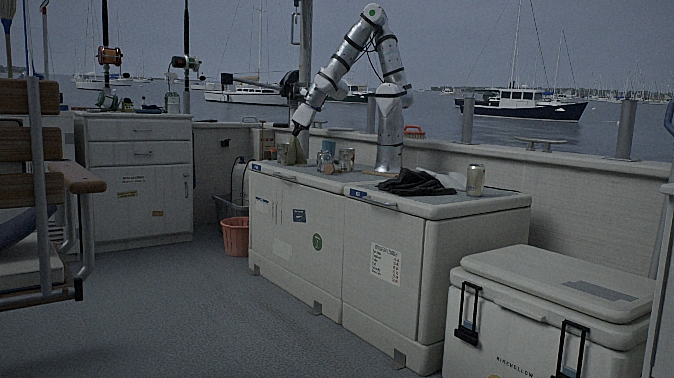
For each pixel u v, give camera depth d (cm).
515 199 192.1
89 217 119.2
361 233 198.3
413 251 175.1
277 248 255.4
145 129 304.0
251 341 198.3
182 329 206.4
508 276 150.4
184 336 200.4
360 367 181.7
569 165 195.2
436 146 250.4
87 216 118.8
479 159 233.3
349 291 207.6
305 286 235.9
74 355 182.5
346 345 198.0
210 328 208.3
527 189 214.0
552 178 204.4
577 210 196.8
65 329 202.5
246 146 396.7
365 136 295.2
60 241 279.0
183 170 322.1
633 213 180.0
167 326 208.6
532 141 218.4
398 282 182.5
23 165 107.9
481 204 179.9
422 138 272.9
